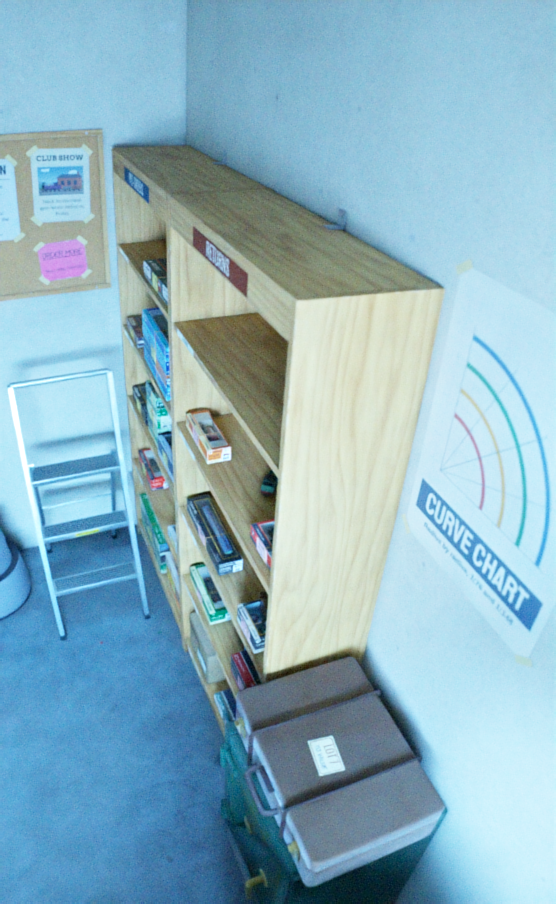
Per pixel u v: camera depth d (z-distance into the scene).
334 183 1.407
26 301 2.431
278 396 1.486
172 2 2.023
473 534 1.194
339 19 1.240
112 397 2.471
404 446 1.321
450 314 1.133
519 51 0.847
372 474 1.329
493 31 0.880
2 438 2.721
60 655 2.604
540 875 1.161
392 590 1.529
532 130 0.863
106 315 2.608
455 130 1.011
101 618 2.787
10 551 2.802
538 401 0.974
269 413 1.422
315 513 1.325
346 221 1.395
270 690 1.541
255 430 1.362
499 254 0.986
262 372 1.578
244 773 1.440
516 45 0.848
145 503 3.022
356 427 1.233
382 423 1.256
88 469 2.521
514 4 0.832
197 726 2.389
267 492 1.710
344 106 1.299
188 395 1.958
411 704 1.542
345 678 1.584
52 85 2.028
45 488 2.959
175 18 2.057
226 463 1.835
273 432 1.360
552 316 0.911
